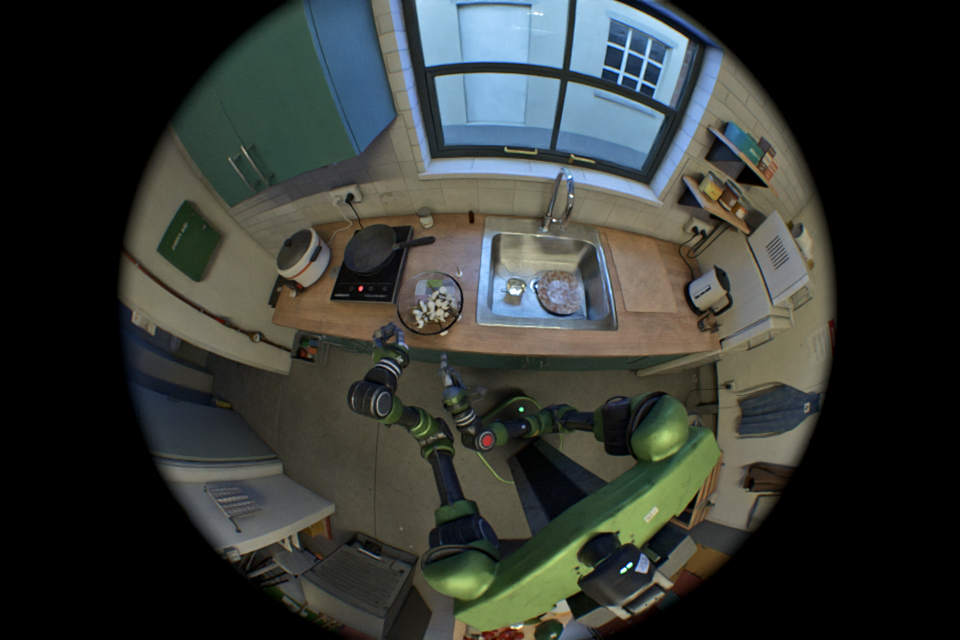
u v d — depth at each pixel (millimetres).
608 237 885
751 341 478
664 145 517
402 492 1193
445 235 917
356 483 1201
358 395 363
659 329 704
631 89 372
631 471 240
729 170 371
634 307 744
